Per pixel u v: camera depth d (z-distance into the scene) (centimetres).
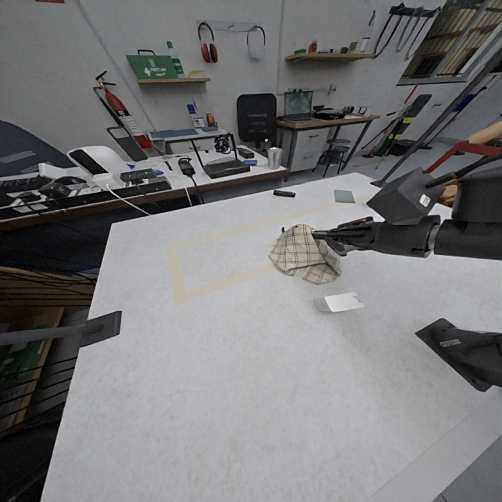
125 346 25.2
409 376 21.6
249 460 17.1
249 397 20.6
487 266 33.7
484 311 27.3
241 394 20.8
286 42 122.5
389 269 34.0
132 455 17.6
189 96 130.3
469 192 11.9
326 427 18.6
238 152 77.3
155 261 37.7
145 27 95.9
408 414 19.1
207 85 128.2
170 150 161.2
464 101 245.2
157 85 118.6
